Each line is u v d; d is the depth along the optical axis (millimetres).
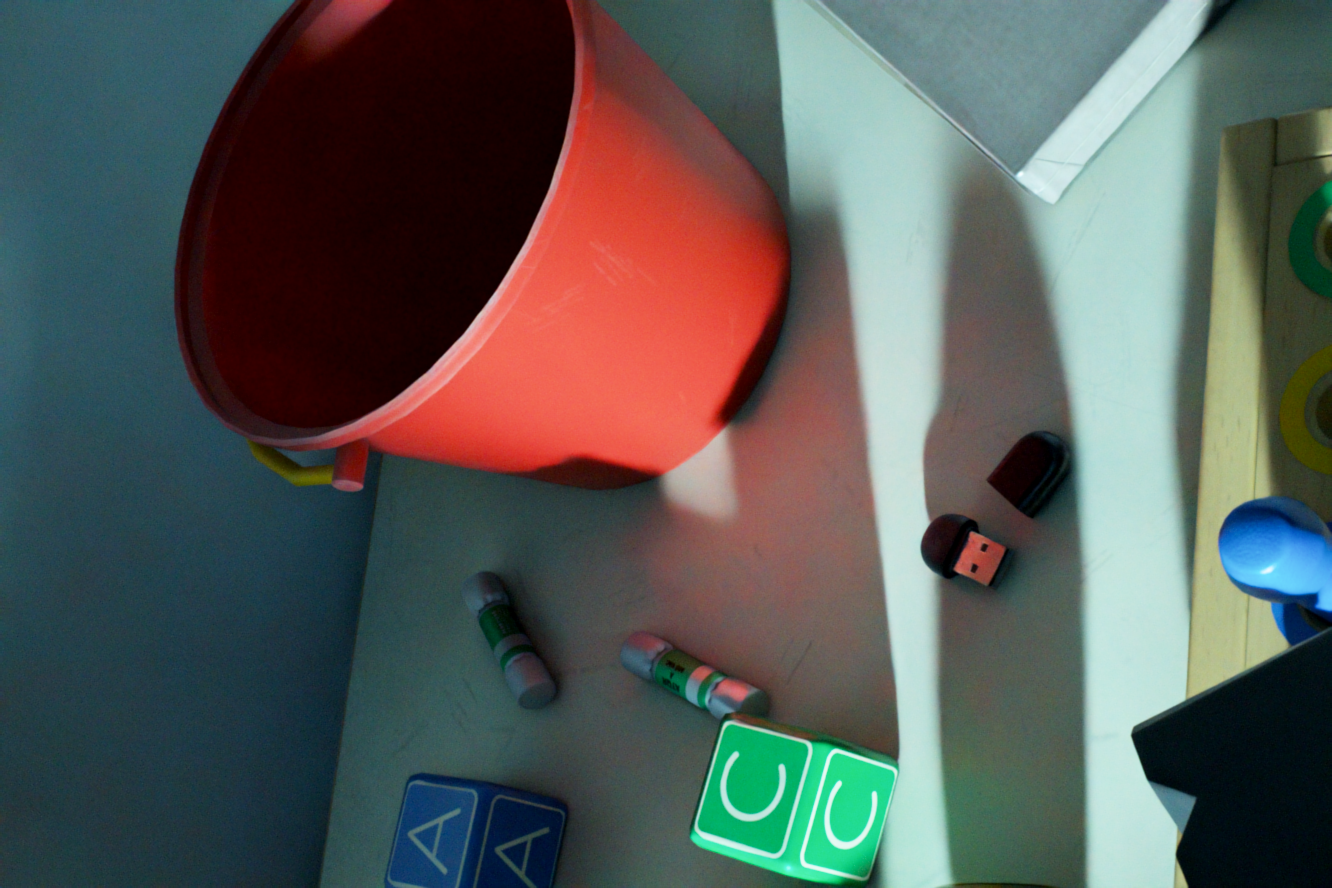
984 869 505
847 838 514
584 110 511
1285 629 441
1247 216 482
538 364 536
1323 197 470
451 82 642
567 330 534
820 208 617
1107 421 524
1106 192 549
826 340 598
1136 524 509
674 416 591
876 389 579
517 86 645
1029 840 499
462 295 676
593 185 521
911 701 536
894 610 549
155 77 711
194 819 674
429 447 561
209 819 679
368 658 687
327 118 636
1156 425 514
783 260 611
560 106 653
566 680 622
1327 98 513
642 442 595
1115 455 519
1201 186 529
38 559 643
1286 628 441
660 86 567
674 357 573
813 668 561
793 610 572
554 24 611
